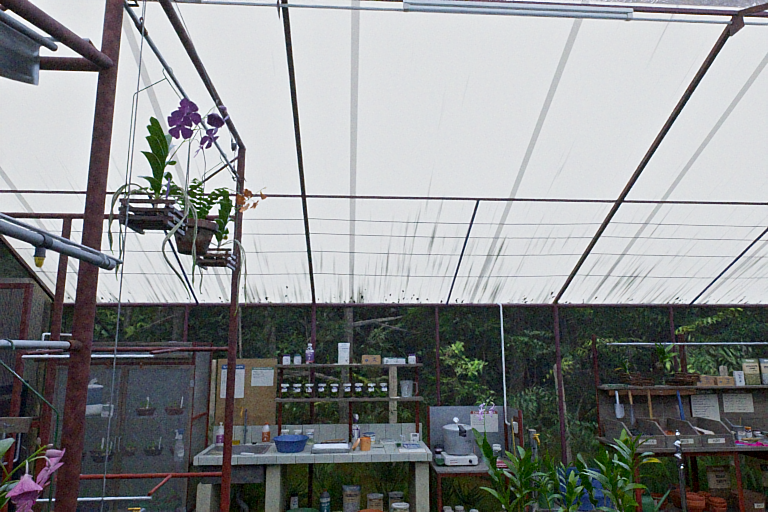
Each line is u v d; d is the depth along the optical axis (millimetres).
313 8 2702
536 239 4385
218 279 4717
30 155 3439
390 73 3028
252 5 2614
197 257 2254
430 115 3284
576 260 4678
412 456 4228
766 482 4816
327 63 2965
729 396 5060
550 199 3931
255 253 4415
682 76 3120
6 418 2499
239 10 2698
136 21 1421
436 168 3663
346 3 2687
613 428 4638
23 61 1106
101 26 2738
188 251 1921
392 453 4229
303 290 4934
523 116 3312
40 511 2446
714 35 2907
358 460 4193
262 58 2927
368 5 2699
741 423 5025
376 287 4924
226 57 2911
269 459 4147
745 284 5106
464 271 4750
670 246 4532
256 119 3268
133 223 1564
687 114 3356
